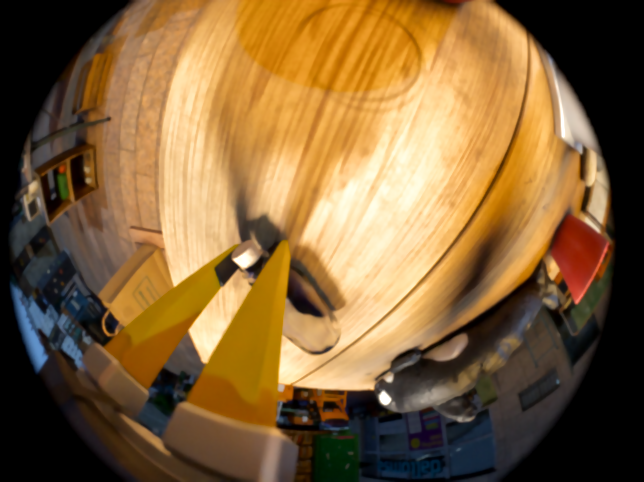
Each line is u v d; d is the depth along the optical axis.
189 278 0.069
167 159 0.083
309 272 0.129
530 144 0.054
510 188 0.079
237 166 0.088
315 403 2.659
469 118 0.061
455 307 0.157
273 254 0.087
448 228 0.103
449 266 0.123
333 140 0.080
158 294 0.506
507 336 0.120
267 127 0.076
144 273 0.437
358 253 0.118
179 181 0.091
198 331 0.208
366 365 0.248
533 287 0.121
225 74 0.058
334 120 0.074
